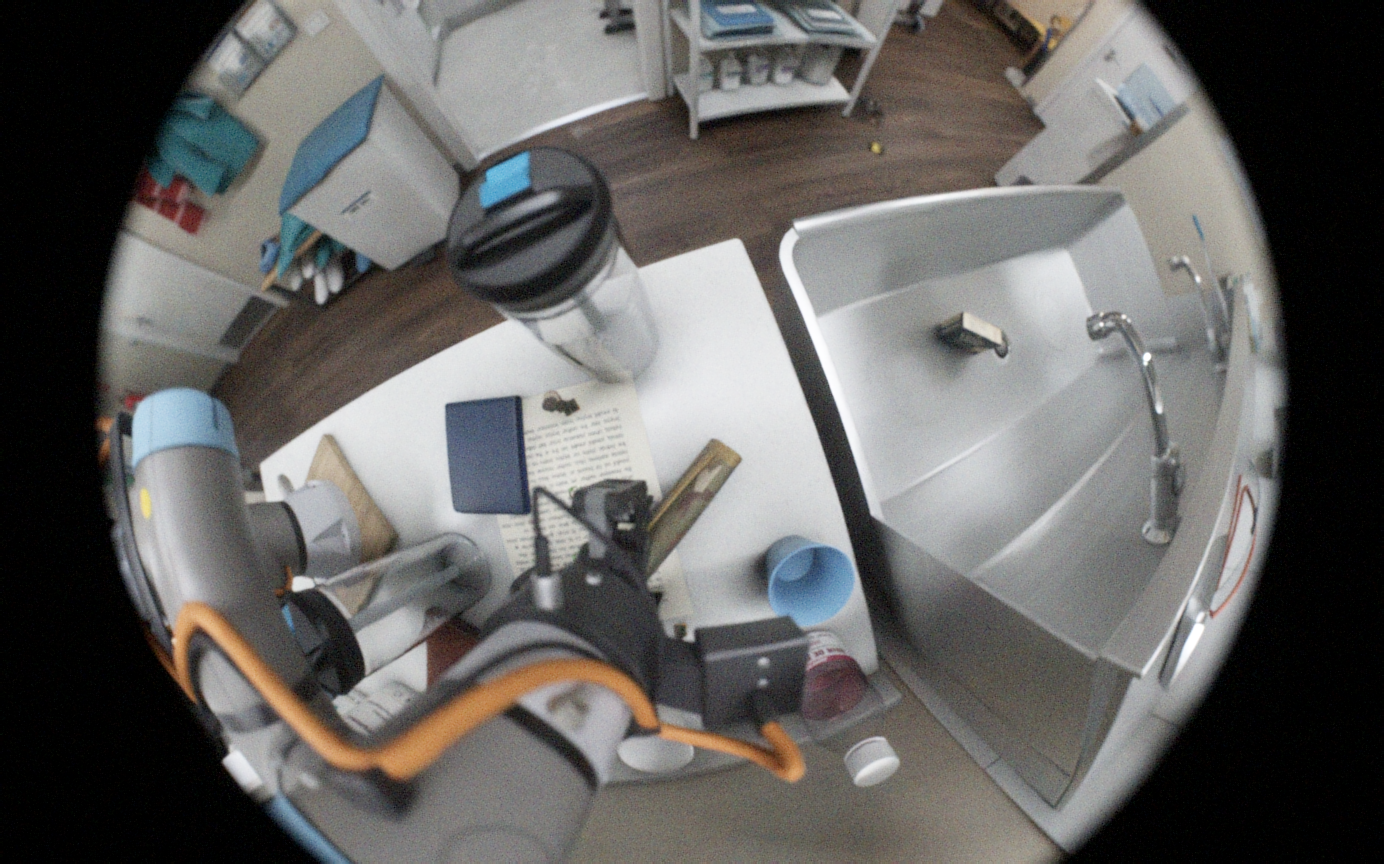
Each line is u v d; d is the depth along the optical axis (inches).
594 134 53.61
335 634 4.81
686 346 14.01
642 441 13.65
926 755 7.03
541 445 13.63
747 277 14.27
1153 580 2.67
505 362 13.95
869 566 15.82
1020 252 26.18
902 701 10.30
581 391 13.82
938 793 5.08
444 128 41.15
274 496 13.19
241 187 20.73
